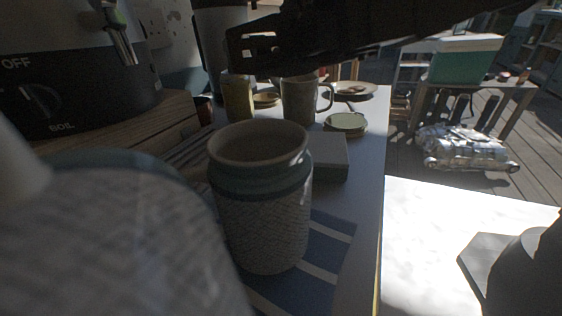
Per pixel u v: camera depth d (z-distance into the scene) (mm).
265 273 184
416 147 1981
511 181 1523
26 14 193
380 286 355
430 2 126
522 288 310
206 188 274
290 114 441
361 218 240
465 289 344
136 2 519
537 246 313
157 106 336
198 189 270
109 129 281
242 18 524
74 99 233
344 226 230
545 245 314
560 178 1516
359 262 197
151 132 335
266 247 163
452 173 1637
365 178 297
